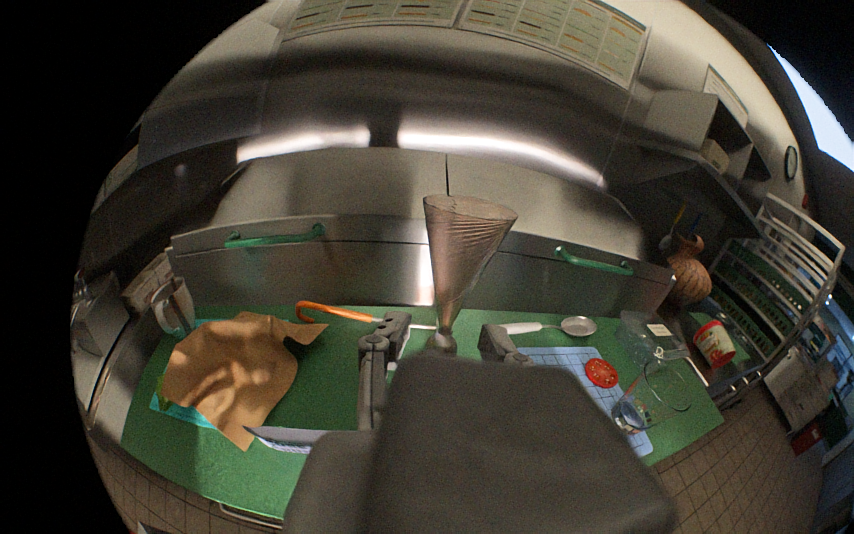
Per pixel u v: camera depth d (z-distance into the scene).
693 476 1.144
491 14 0.231
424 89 0.426
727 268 1.015
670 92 0.378
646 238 0.585
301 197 0.307
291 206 0.289
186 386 0.152
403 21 0.214
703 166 0.435
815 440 1.009
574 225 0.465
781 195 0.732
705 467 1.204
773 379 1.975
